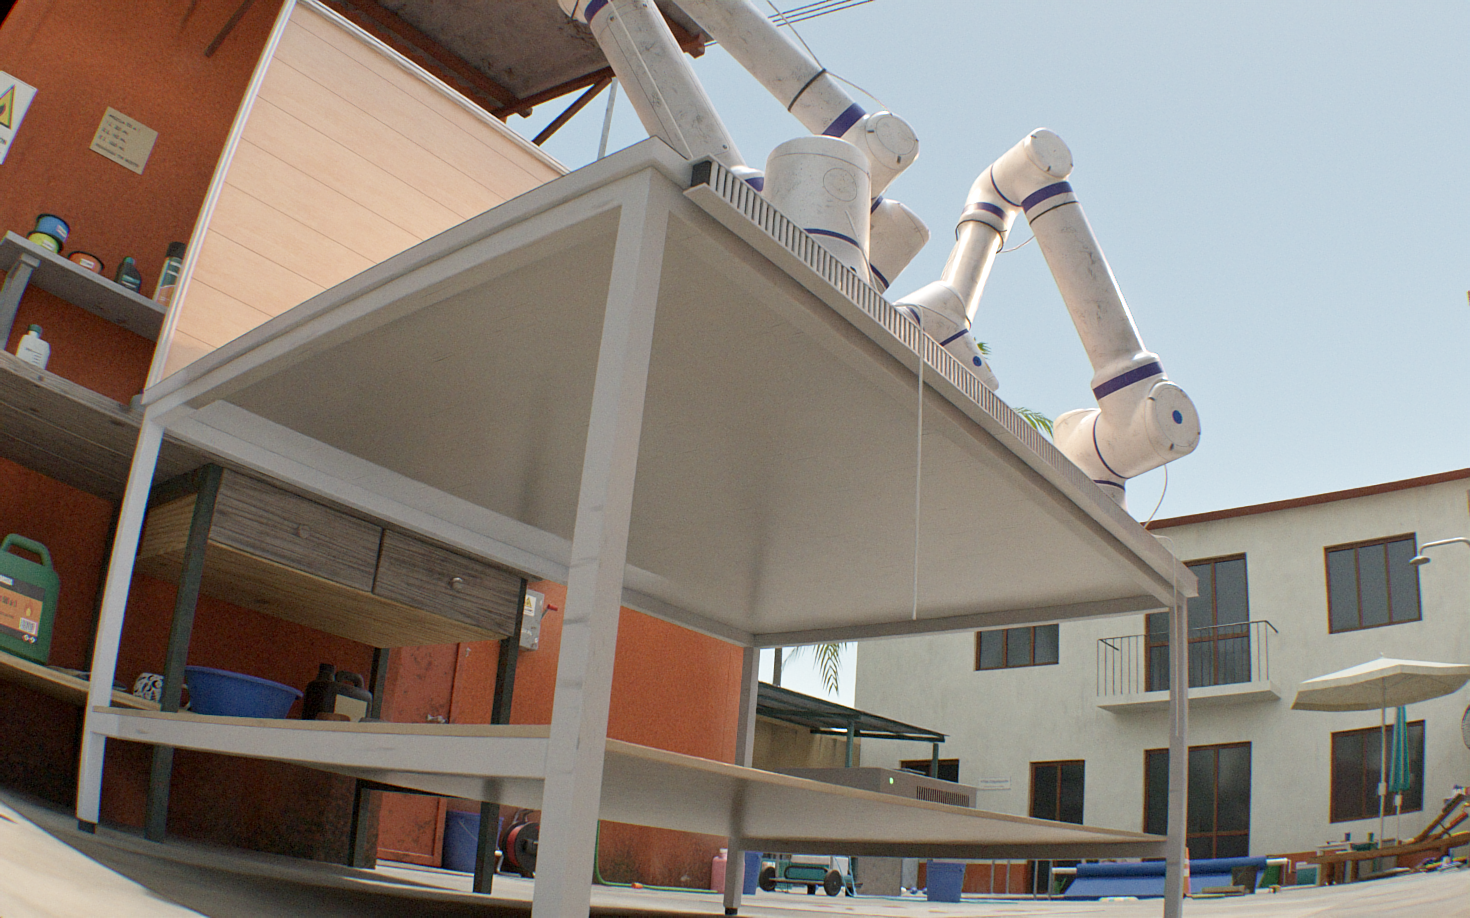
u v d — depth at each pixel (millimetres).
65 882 785
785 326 1453
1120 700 16229
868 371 1476
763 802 1511
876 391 1617
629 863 5448
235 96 3029
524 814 4935
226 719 1324
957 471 1889
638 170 1149
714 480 2022
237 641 2833
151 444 1847
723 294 1386
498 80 3746
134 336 2697
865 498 2051
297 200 2231
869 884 9424
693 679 6073
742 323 1454
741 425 1775
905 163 1706
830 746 19068
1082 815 16935
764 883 8043
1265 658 15836
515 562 2538
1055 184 2254
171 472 2297
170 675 2044
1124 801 16496
